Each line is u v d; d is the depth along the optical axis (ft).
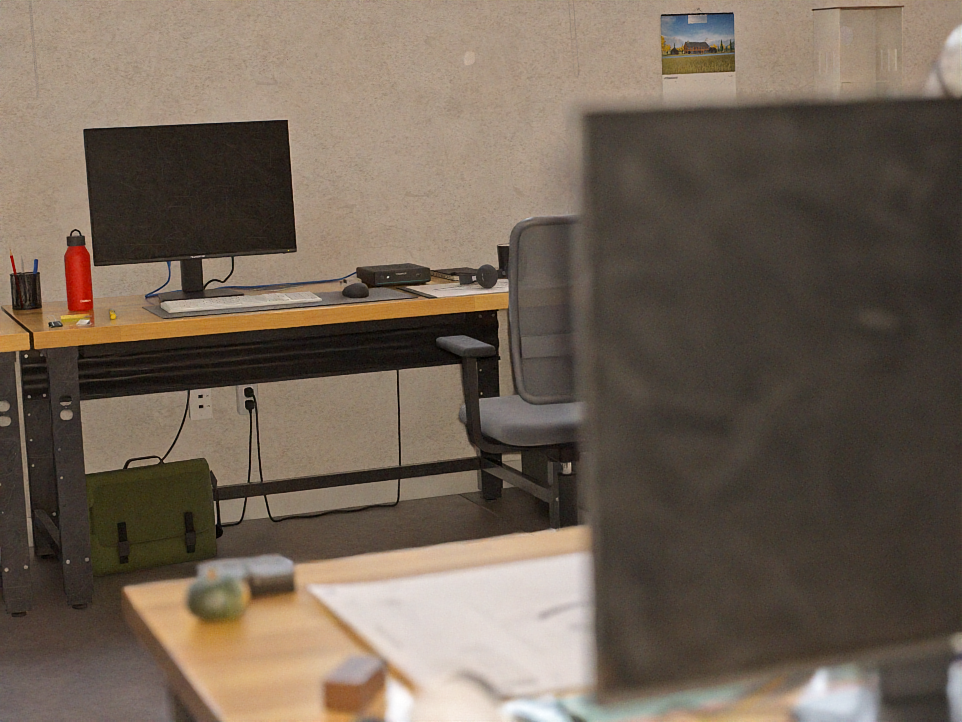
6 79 17.577
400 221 19.234
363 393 19.326
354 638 6.585
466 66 19.284
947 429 4.074
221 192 17.364
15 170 17.717
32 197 17.810
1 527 15.612
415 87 19.107
